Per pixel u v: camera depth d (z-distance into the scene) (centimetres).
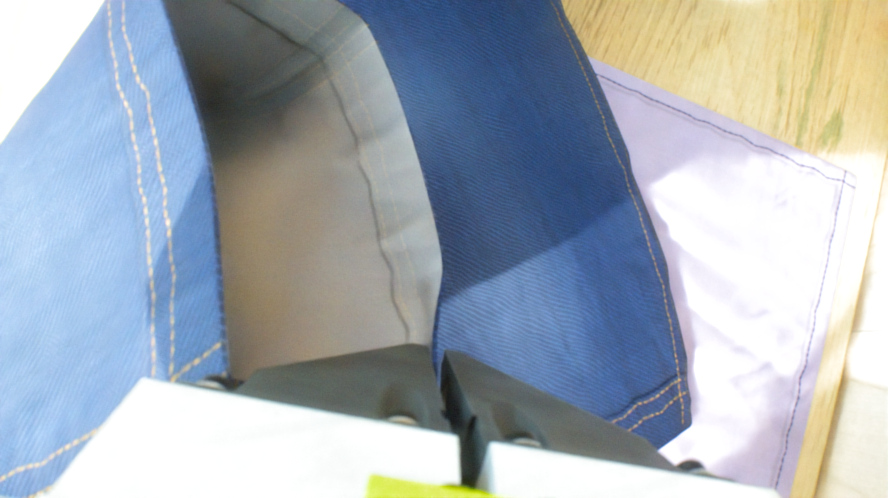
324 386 8.9
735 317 24.2
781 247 25.1
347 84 17.5
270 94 19.3
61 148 13.2
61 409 11.0
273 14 16.6
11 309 12.9
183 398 6.9
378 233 16.6
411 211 15.8
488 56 24.4
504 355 21.4
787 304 24.6
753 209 25.3
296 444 6.6
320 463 6.5
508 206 22.5
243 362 17.2
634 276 22.9
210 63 18.3
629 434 9.6
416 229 15.6
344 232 17.4
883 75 27.7
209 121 20.4
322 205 18.0
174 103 11.4
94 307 11.4
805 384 24.1
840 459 23.4
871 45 27.9
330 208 17.8
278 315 17.4
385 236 16.4
